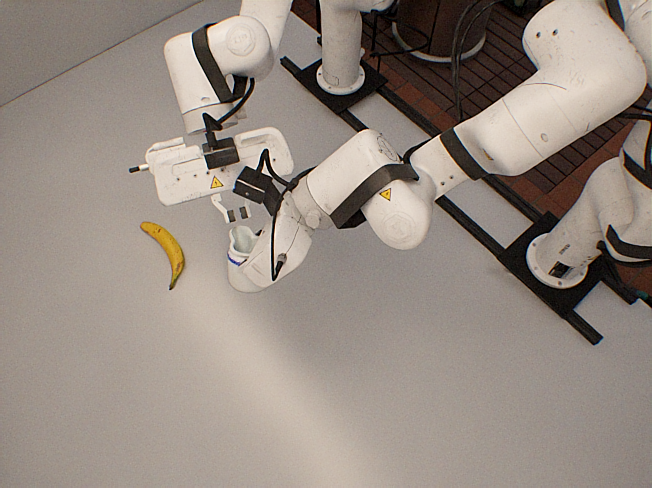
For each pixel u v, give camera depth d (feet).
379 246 3.407
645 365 2.998
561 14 1.564
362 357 3.042
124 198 3.611
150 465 2.755
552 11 1.588
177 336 3.114
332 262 3.352
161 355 3.056
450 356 3.040
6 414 2.887
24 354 3.061
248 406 2.908
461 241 3.420
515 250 3.288
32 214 3.553
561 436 2.810
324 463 2.757
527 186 6.611
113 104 4.055
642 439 2.794
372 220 1.905
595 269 3.217
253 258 1.947
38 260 3.375
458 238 3.432
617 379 2.960
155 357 3.050
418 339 3.093
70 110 4.030
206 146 2.013
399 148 3.809
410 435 2.824
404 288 3.258
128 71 4.236
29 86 4.116
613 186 2.366
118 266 3.349
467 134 1.823
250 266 1.945
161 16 4.507
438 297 3.226
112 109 4.029
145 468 2.748
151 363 3.032
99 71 4.242
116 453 2.785
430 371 2.998
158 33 4.465
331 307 3.199
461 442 2.803
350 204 1.900
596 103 1.494
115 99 4.081
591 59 1.469
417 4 6.997
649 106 1.946
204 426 2.855
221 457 2.775
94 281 3.297
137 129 3.923
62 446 2.803
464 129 1.828
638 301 3.198
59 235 3.468
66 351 3.070
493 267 3.324
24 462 2.760
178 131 3.908
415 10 7.103
